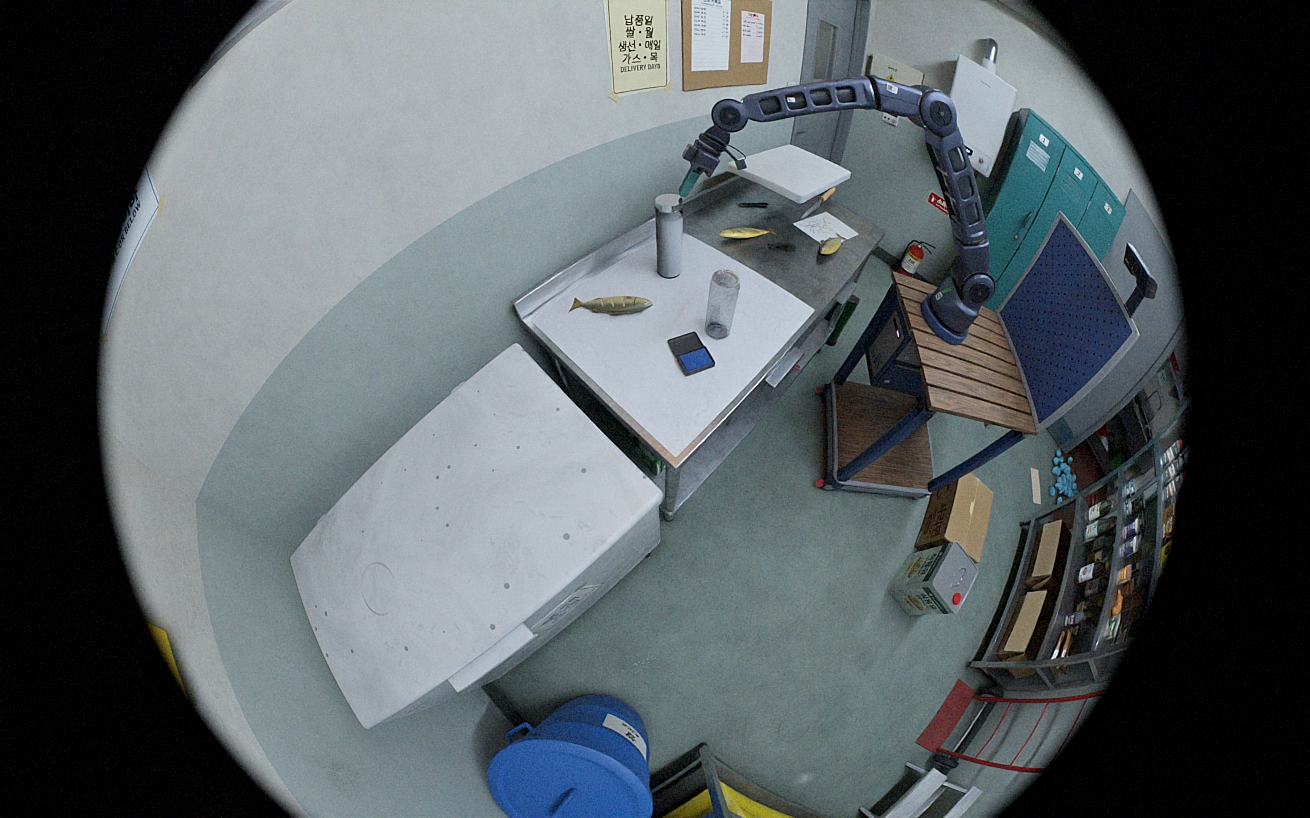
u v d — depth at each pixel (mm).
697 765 747
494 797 403
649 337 837
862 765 665
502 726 821
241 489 414
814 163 1012
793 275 941
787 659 1064
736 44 692
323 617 464
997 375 735
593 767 500
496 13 319
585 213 864
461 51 348
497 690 1021
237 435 379
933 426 1532
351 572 539
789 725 890
